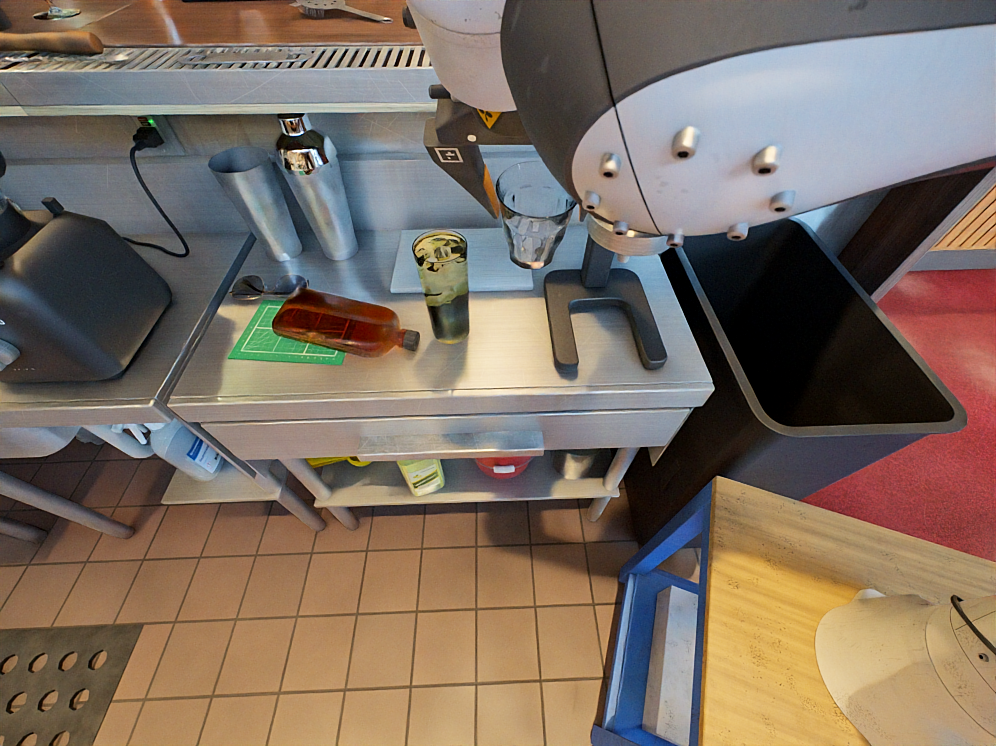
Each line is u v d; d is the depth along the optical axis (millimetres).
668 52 70
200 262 783
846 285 754
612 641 1050
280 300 719
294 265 777
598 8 72
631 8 69
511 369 626
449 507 1259
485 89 198
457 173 340
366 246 814
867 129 74
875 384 700
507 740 935
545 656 1031
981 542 1199
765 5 62
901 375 657
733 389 648
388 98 566
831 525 583
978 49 62
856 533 576
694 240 910
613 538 1204
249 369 626
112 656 1024
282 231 741
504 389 603
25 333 521
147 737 940
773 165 78
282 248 763
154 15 691
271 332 669
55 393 599
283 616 1084
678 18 67
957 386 1537
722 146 80
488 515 1244
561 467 1067
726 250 934
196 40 609
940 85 67
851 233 936
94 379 596
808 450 626
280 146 620
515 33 91
